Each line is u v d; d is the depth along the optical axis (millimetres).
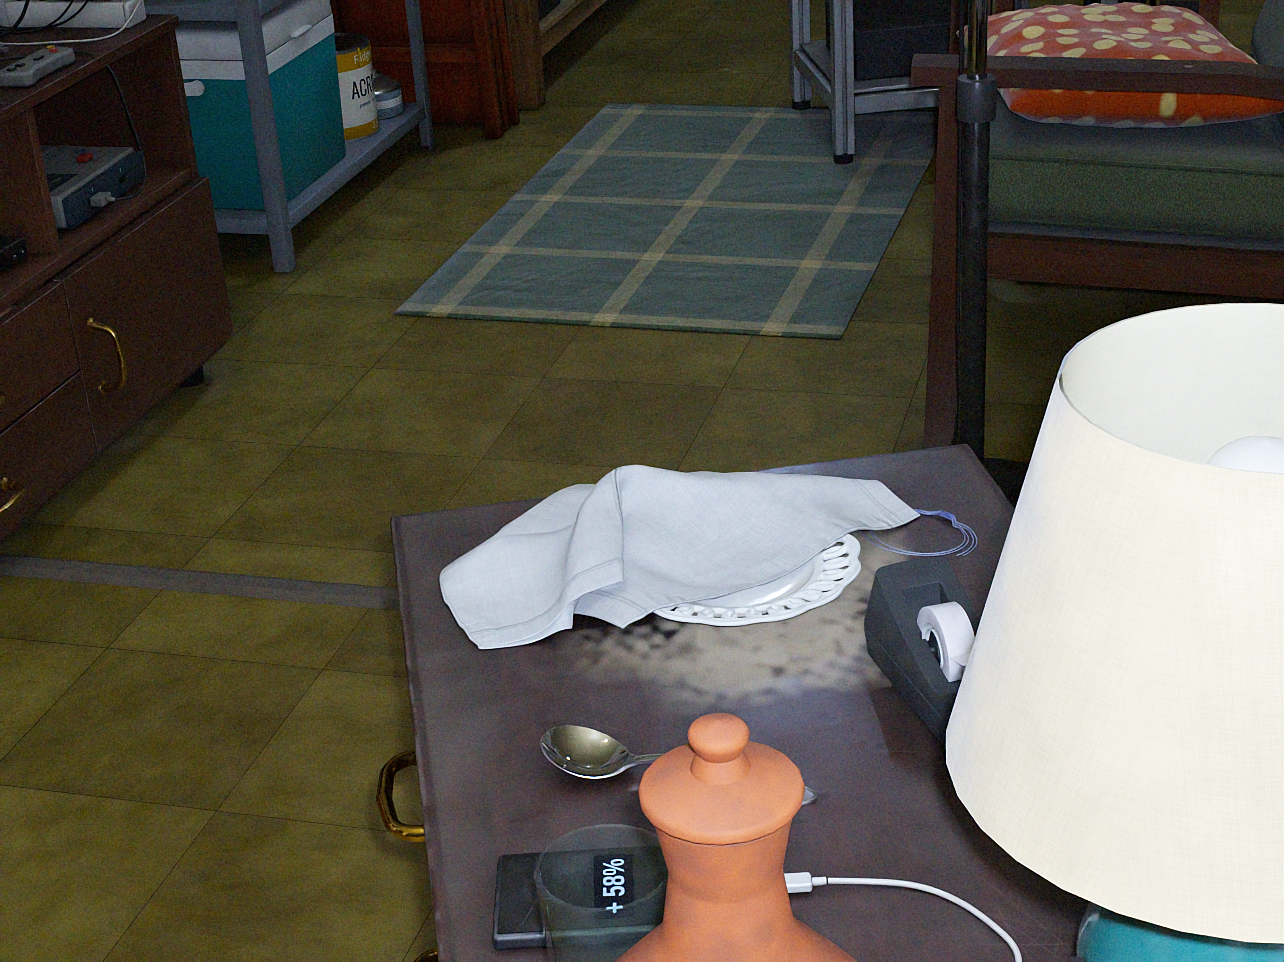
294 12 3802
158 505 2943
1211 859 756
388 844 2177
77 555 2818
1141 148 2805
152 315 3075
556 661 1348
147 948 2044
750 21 5276
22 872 2171
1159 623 748
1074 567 774
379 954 2014
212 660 2542
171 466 3059
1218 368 882
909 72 4173
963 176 2494
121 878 2151
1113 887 778
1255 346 872
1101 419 883
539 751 1254
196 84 3706
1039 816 799
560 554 1443
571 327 3461
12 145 2808
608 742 1247
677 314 3476
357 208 4100
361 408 3210
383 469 3006
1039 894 1102
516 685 1324
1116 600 758
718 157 4248
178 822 2236
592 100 4702
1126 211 2802
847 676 1310
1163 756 756
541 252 3793
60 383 2839
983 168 2481
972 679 853
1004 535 1467
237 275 3790
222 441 3129
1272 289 2770
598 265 3713
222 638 2590
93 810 2266
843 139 4138
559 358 3343
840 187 4027
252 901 2102
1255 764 743
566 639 1373
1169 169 2771
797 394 3159
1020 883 1112
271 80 3722
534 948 1087
